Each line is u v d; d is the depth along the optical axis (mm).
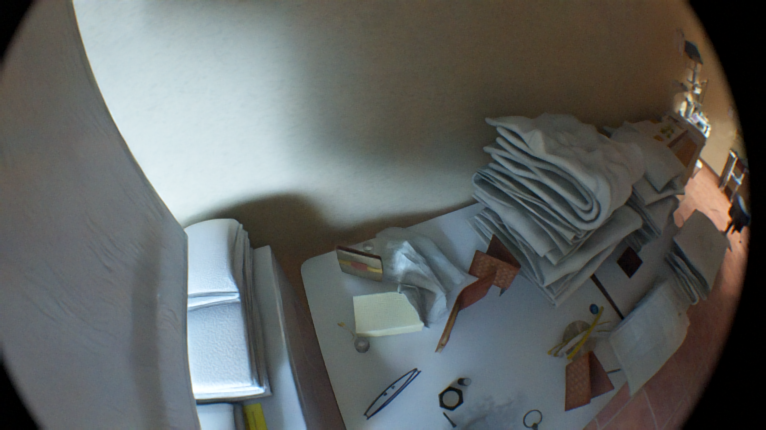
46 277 89
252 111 462
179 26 308
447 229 744
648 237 525
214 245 410
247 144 500
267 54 403
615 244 553
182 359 235
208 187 525
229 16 334
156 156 435
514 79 589
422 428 381
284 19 371
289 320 546
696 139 765
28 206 79
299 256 751
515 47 525
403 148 630
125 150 209
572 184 402
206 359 320
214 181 522
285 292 618
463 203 841
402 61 488
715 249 316
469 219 748
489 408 384
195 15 308
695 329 614
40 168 92
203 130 447
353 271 653
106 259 165
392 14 417
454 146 675
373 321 532
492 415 371
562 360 414
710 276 273
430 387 442
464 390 425
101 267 156
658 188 445
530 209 487
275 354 421
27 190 78
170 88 370
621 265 530
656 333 313
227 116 449
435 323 546
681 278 402
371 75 491
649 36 579
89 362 105
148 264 226
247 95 439
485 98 604
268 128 495
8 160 56
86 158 147
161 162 448
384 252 706
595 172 323
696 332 593
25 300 62
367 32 430
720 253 288
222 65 386
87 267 138
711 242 342
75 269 123
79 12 177
